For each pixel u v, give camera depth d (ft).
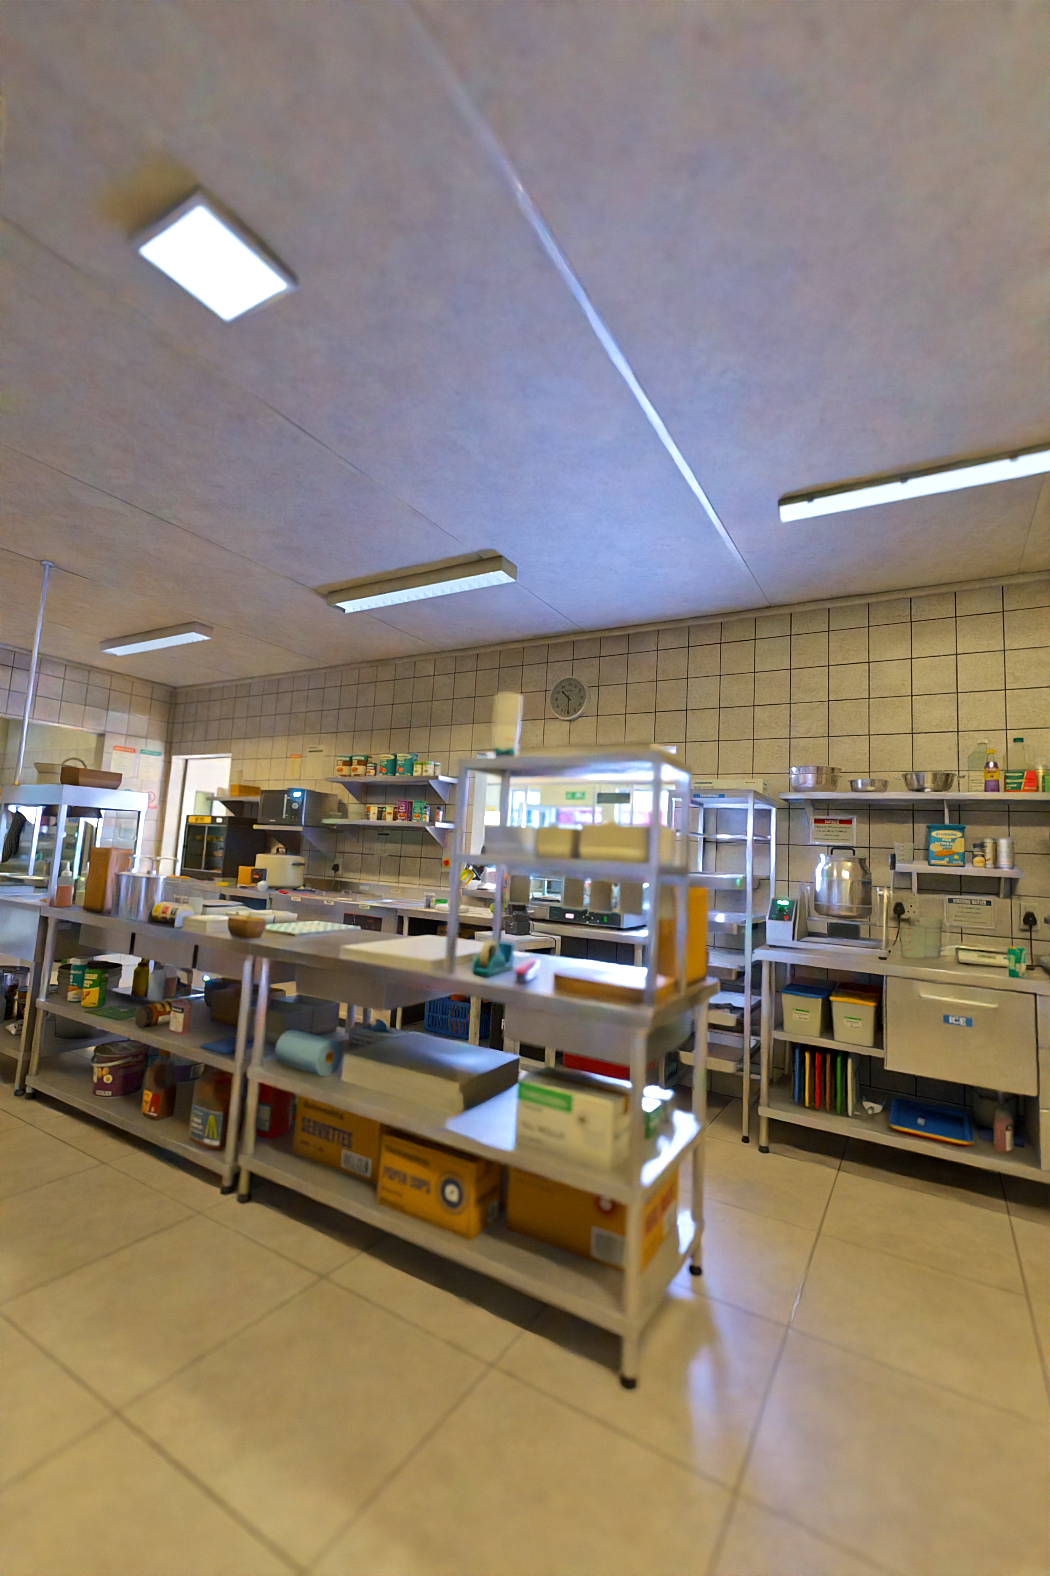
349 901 15.000
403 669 17.907
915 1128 9.445
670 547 10.825
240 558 12.137
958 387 6.951
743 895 12.754
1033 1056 8.545
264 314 6.496
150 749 22.304
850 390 7.081
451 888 6.912
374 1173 7.434
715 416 7.609
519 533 10.636
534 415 7.765
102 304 6.484
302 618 15.237
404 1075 7.344
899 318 6.132
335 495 9.790
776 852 12.551
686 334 6.454
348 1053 7.800
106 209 5.492
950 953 10.923
